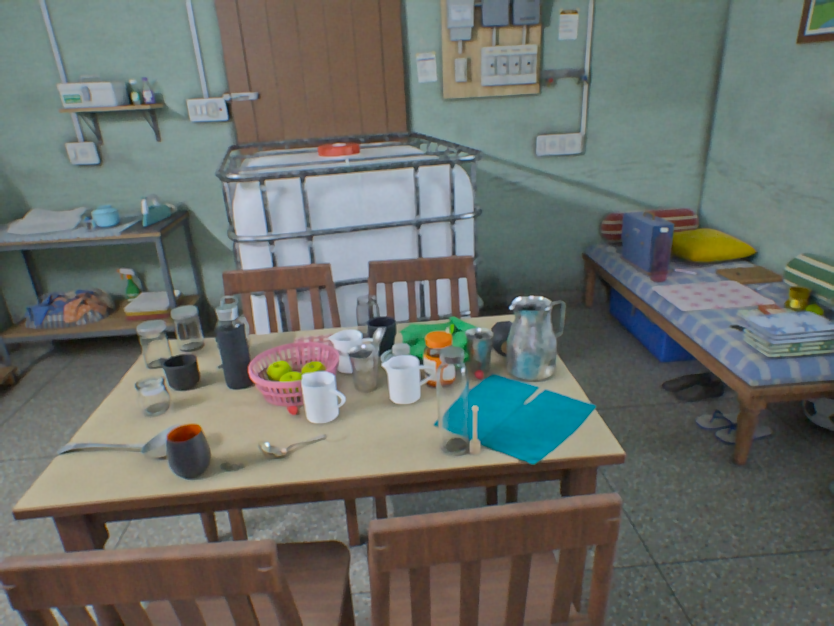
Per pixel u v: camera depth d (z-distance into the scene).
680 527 1.968
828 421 2.364
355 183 2.181
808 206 2.757
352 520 1.911
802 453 2.307
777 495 2.093
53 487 1.148
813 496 2.081
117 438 1.296
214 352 1.690
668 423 2.537
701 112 3.470
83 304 3.250
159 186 3.387
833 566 1.797
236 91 3.183
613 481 2.199
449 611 1.194
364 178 2.197
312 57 3.156
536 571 1.278
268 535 2.024
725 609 1.671
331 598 1.239
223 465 1.184
